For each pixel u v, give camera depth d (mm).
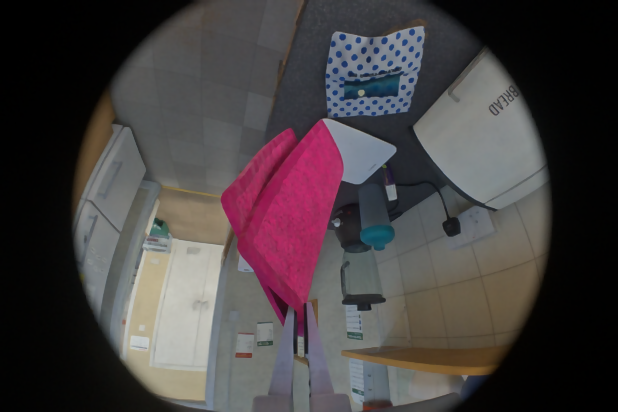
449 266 620
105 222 1306
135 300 2925
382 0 257
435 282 656
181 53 1048
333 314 1252
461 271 579
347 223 742
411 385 460
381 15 278
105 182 1237
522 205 446
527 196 435
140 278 3088
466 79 333
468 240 544
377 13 275
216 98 1329
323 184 202
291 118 451
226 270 2014
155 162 1846
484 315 488
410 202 772
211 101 1346
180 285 3287
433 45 311
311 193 182
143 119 1420
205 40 1004
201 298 3326
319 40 315
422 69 351
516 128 291
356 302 638
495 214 511
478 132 339
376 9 270
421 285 707
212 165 1920
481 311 499
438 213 692
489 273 501
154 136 1574
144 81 1161
